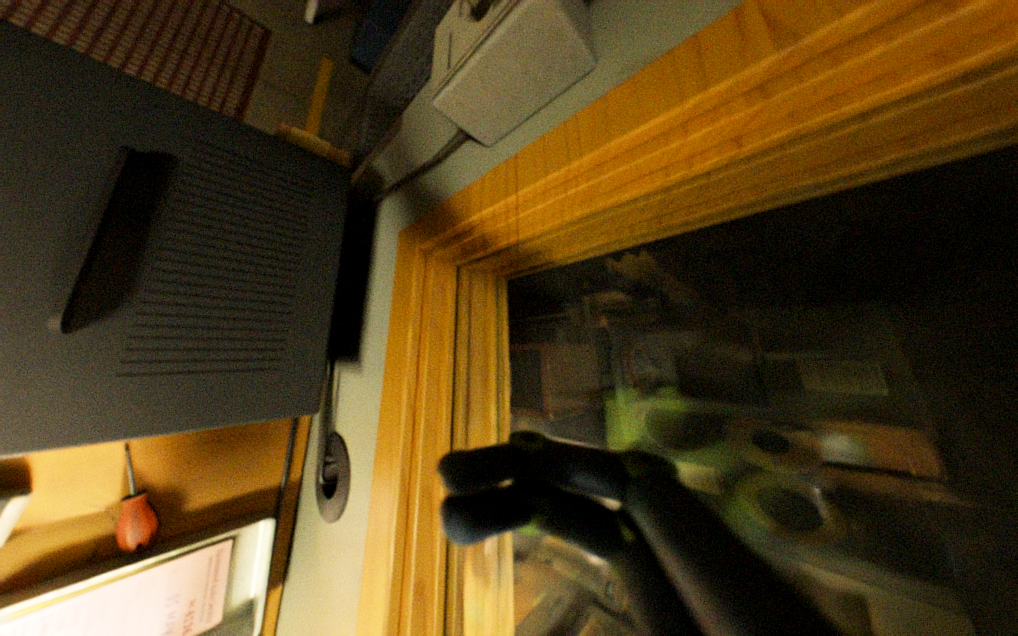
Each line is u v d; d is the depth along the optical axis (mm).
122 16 985
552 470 84
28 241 170
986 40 84
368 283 377
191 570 309
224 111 1136
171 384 198
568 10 148
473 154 255
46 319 169
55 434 163
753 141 120
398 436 221
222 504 341
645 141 137
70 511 271
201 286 218
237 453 359
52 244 175
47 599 252
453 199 236
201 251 223
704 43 117
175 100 230
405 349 241
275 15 1361
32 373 162
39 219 174
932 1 84
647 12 156
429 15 560
